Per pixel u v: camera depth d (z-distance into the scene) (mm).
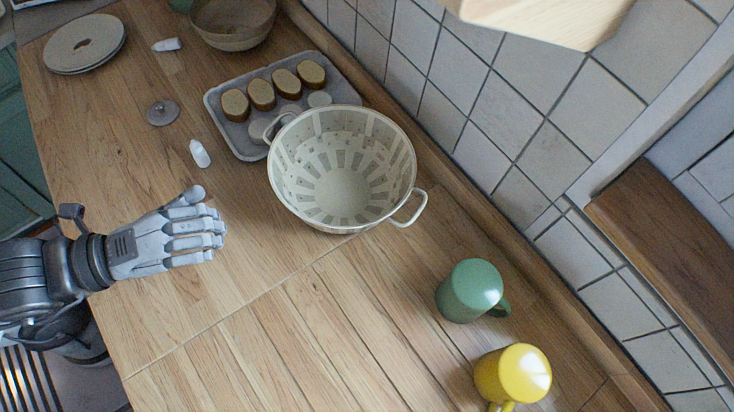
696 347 435
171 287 592
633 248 426
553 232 565
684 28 288
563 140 466
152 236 384
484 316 613
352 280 622
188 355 550
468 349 587
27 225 1425
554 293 601
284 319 585
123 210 643
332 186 685
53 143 693
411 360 574
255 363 553
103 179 667
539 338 603
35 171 1264
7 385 731
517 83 480
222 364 548
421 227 676
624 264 485
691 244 433
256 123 714
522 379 482
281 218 661
